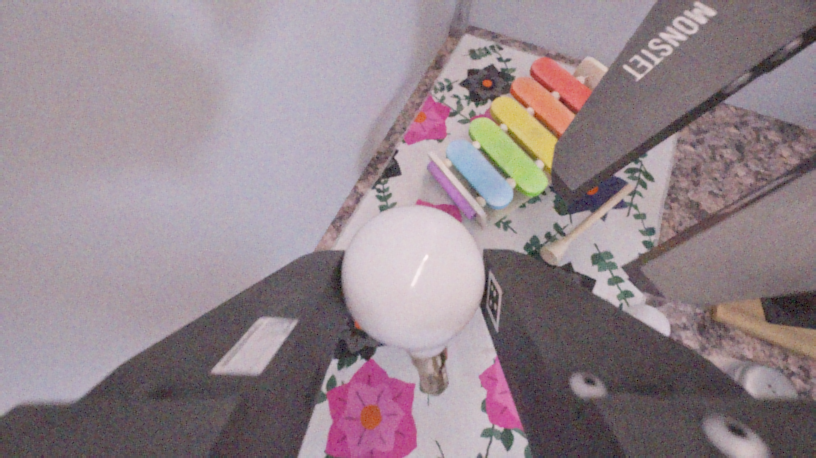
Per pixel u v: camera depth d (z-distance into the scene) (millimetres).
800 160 416
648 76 85
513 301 81
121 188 151
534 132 365
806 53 371
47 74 113
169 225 183
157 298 196
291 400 64
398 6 324
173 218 183
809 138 429
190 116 168
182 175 177
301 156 275
